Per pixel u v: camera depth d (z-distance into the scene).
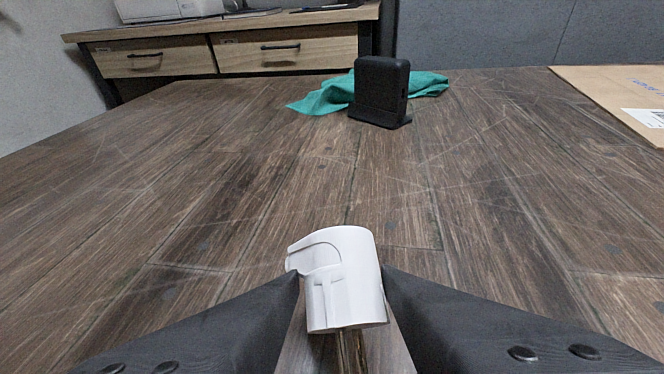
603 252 0.215
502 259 0.217
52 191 0.361
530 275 0.204
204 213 0.297
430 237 0.243
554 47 0.820
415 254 0.228
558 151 0.342
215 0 1.225
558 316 0.178
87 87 1.203
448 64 0.898
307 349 0.174
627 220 0.240
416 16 0.838
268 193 0.318
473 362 0.051
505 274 0.206
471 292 0.197
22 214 0.323
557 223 0.244
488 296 0.193
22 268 0.252
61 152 0.466
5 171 0.423
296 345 0.176
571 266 0.207
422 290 0.094
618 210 0.251
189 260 0.243
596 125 0.390
